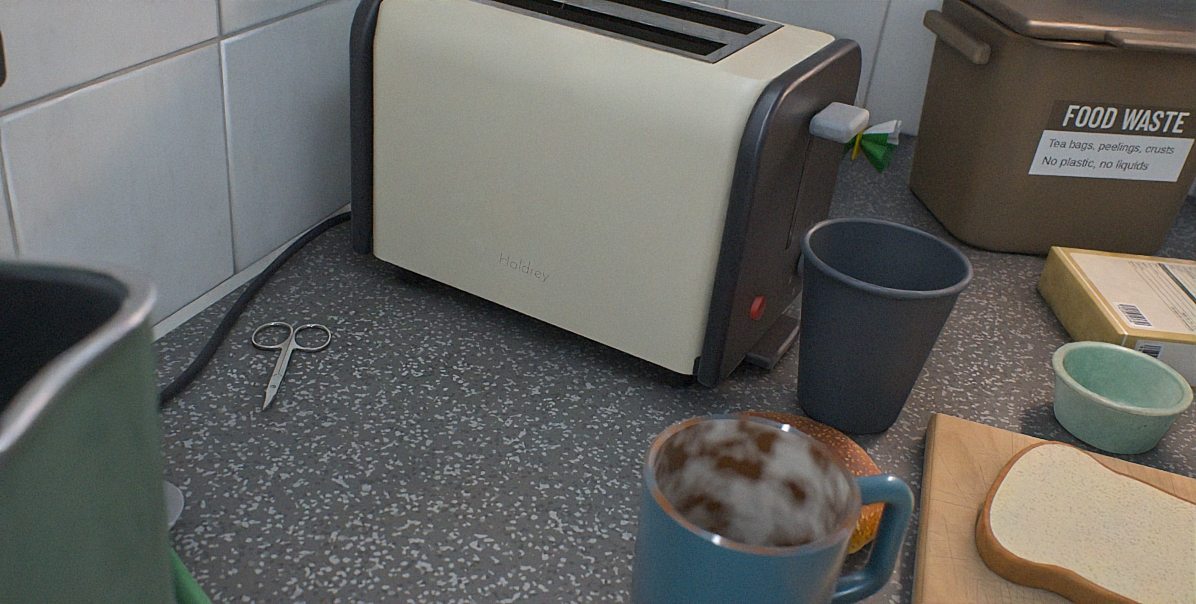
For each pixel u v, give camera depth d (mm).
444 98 604
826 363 580
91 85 527
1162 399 631
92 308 242
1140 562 489
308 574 465
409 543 488
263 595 453
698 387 625
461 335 645
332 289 676
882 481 432
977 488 545
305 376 592
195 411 555
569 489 533
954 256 586
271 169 681
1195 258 868
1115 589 472
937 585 480
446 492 521
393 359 615
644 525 405
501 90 583
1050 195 808
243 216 666
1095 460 555
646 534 403
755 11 1053
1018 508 513
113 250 568
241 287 666
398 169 640
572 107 566
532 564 485
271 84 658
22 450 193
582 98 562
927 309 548
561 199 592
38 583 200
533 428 573
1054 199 810
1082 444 619
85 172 536
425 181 634
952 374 670
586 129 567
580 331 622
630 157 561
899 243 612
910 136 1052
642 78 548
